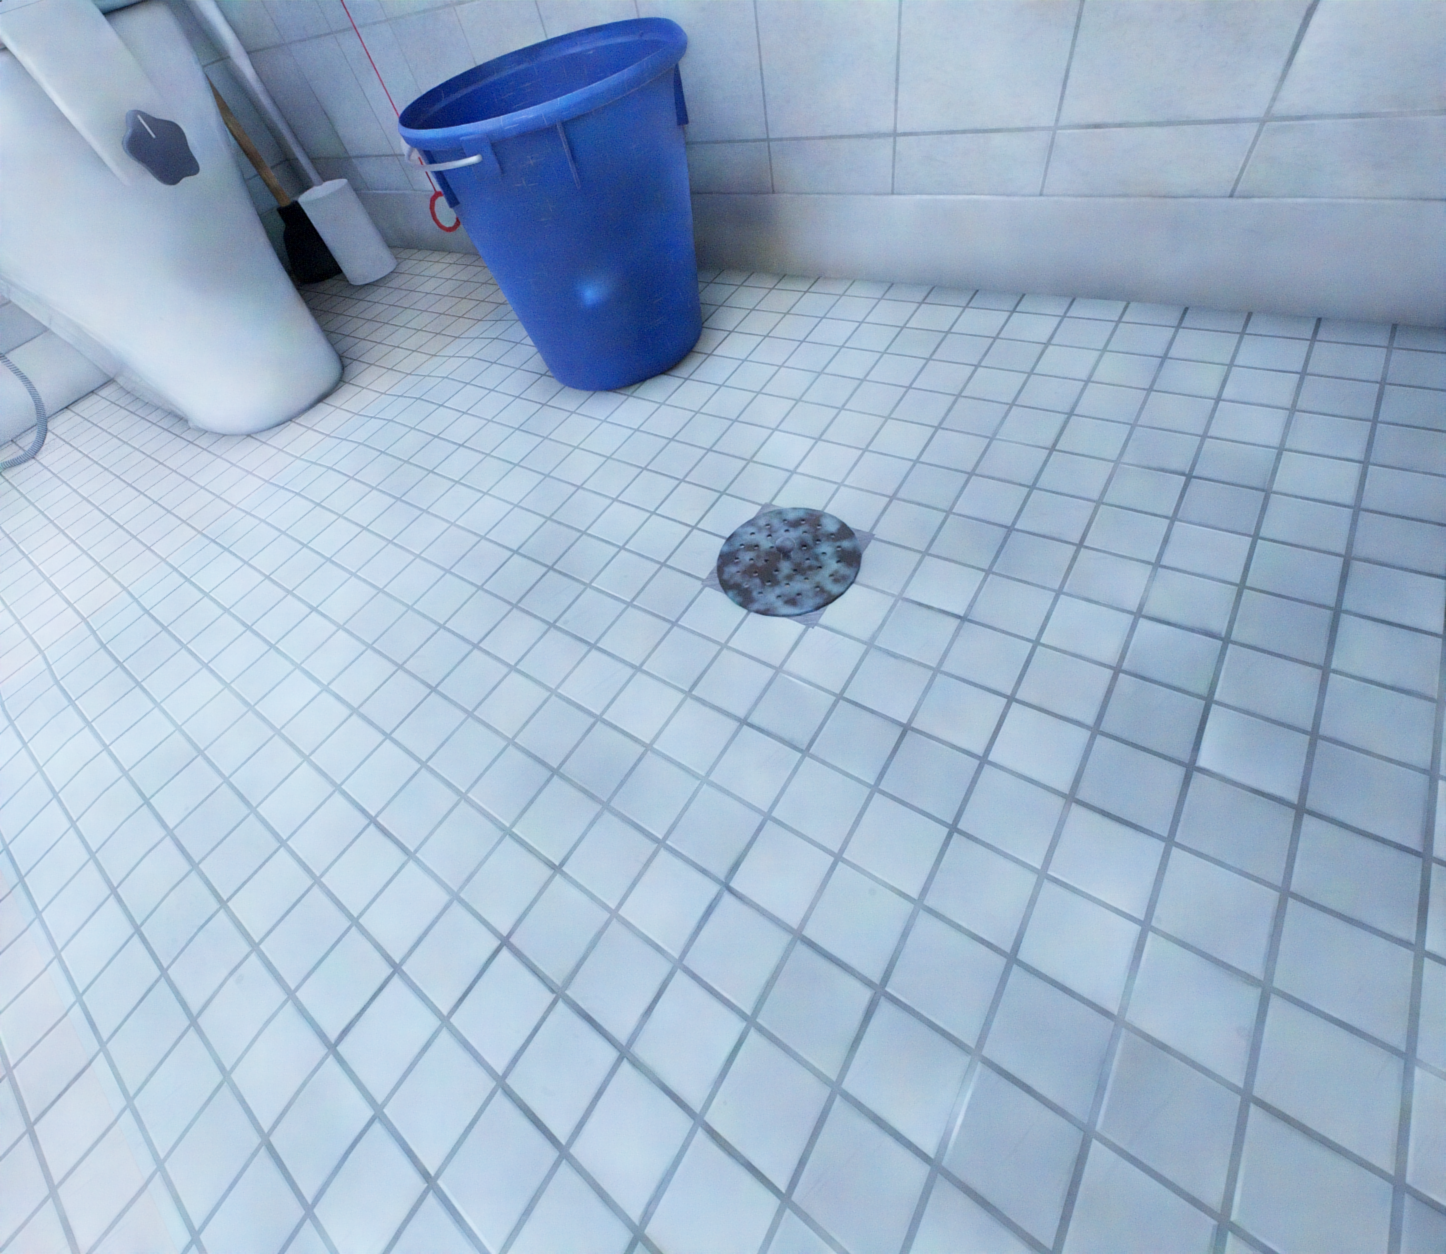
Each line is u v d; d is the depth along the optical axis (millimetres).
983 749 371
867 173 635
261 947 387
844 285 724
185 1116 343
